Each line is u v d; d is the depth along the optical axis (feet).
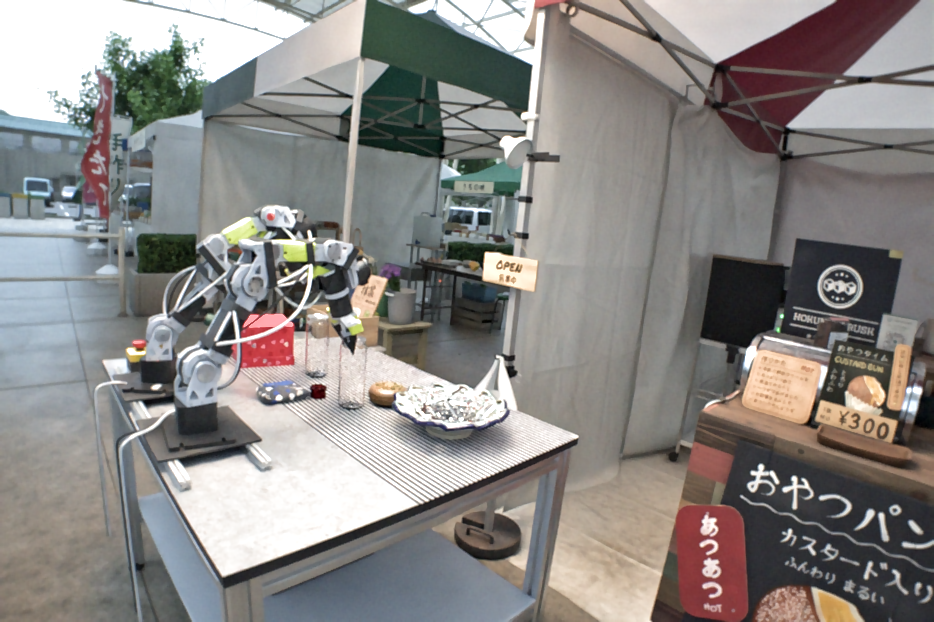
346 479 3.003
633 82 7.168
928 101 9.269
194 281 16.310
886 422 3.685
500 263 5.651
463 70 9.251
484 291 18.768
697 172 8.653
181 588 3.710
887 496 3.196
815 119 11.405
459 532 6.081
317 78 15.360
